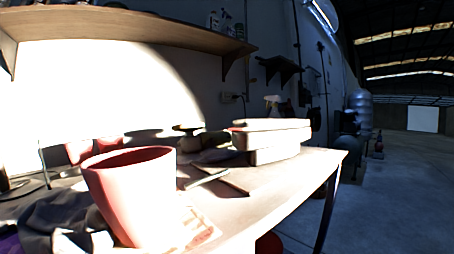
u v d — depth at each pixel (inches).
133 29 16.38
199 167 14.94
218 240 5.68
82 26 10.84
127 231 4.00
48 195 4.78
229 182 11.26
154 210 4.58
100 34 14.34
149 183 4.31
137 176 3.91
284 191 10.16
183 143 21.51
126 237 4.08
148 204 4.35
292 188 10.53
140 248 4.43
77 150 11.98
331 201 23.47
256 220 7.12
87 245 3.03
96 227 3.83
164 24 17.43
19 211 2.79
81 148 12.43
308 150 21.68
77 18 9.06
